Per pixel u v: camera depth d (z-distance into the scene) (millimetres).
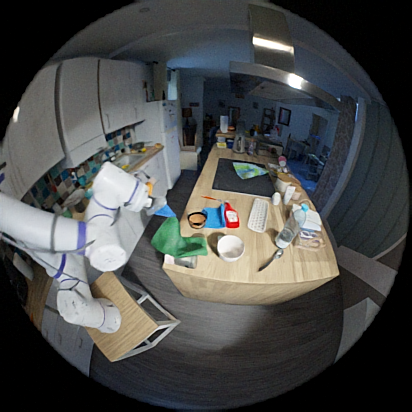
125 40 423
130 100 1144
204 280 531
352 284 603
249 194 926
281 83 331
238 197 904
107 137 1318
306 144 3545
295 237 620
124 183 330
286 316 821
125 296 469
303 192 974
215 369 454
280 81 312
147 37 503
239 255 537
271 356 471
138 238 1621
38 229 103
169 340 722
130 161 1522
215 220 734
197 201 869
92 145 845
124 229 1240
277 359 409
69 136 564
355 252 788
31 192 399
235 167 1246
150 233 1721
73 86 351
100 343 204
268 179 1101
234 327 841
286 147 4257
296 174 3191
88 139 777
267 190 969
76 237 187
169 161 2125
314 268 461
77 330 297
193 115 3884
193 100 3527
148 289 1138
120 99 986
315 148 4250
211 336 779
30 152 234
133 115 1306
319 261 483
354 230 927
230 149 1686
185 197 2321
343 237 1153
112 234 265
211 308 1019
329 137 3129
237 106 6030
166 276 1279
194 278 538
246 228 699
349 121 794
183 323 886
